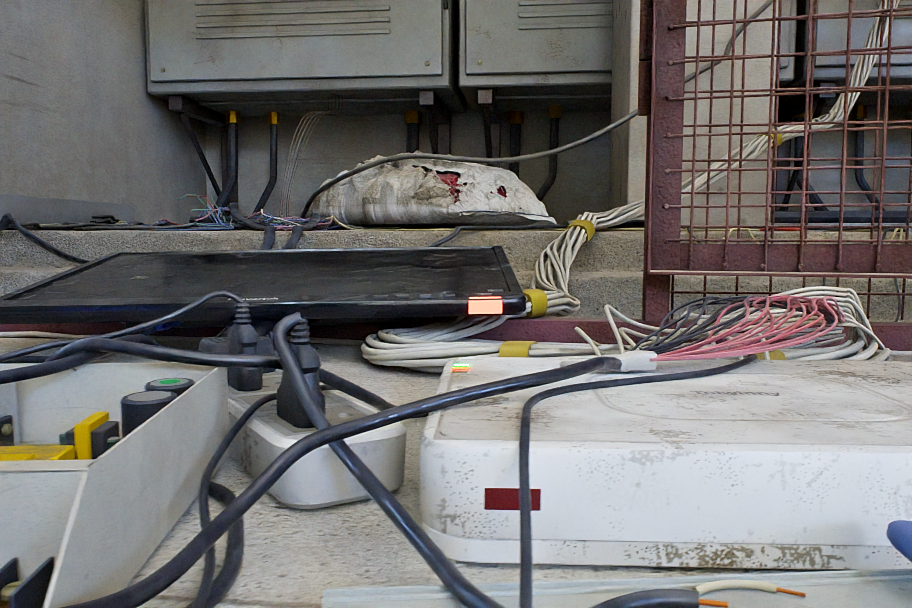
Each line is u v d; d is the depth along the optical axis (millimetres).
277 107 2316
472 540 271
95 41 1934
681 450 266
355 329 846
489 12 1997
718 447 267
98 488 230
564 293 967
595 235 1237
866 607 222
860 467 263
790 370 422
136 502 261
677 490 266
